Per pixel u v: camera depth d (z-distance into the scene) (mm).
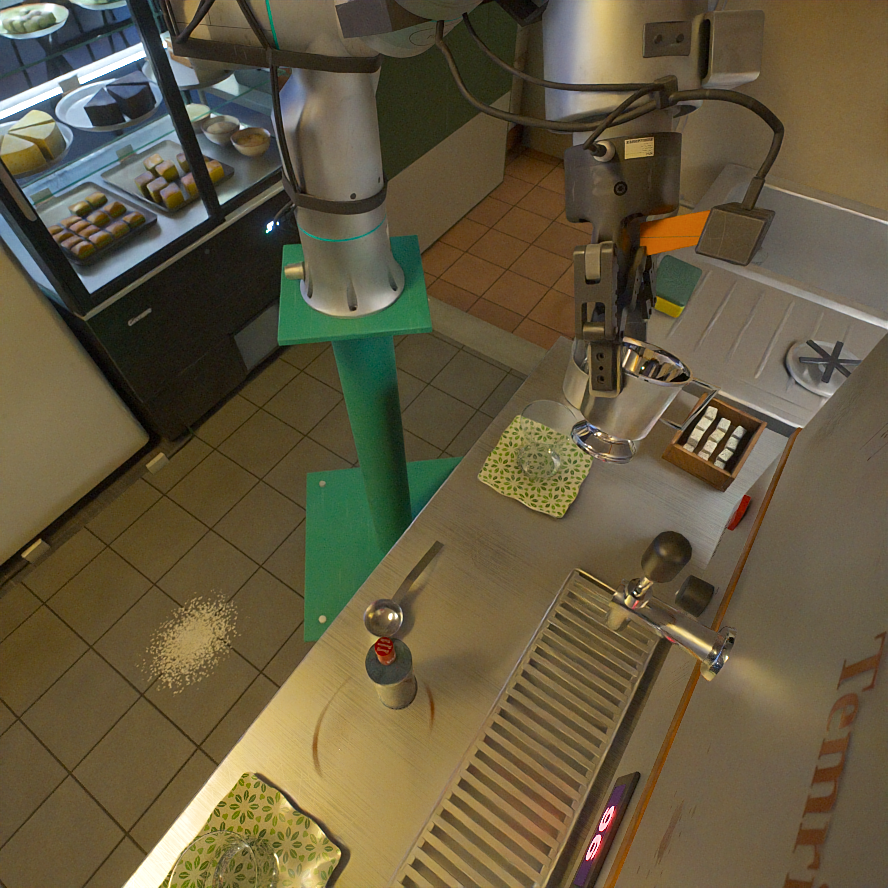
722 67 332
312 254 777
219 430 1869
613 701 560
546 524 675
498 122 2387
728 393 786
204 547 1630
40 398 1415
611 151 342
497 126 2396
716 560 553
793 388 801
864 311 882
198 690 1410
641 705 561
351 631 603
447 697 565
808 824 180
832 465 358
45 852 1223
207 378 1793
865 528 259
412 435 1857
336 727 550
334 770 529
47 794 1284
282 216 1732
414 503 1698
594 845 396
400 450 1214
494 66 2168
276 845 491
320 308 833
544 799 513
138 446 1751
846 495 306
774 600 326
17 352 1316
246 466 1788
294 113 625
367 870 486
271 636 1486
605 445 441
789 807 195
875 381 367
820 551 298
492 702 563
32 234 1185
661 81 315
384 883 481
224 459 1803
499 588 630
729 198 1082
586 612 592
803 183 1114
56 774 1307
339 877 484
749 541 453
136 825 1251
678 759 338
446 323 2157
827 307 897
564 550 656
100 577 1578
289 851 488
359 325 824
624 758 474
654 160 349
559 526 673
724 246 316
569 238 2458
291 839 492
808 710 219
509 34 2152
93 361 1504
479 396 1951
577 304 363
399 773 528
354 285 803
